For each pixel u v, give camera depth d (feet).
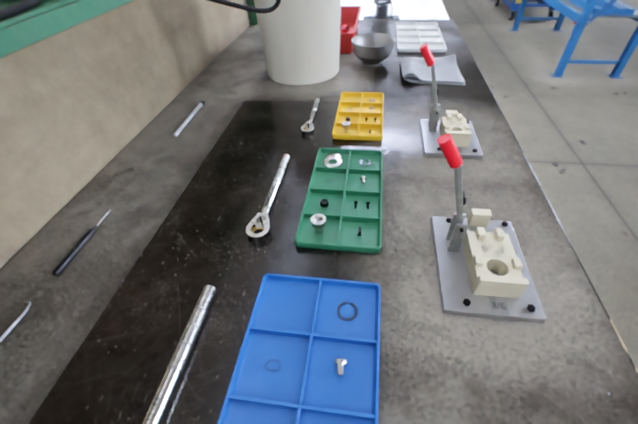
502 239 1.264
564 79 9.047
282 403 0.949
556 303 1.181
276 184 1.669
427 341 1.102
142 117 2.216
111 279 1.329
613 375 1.003
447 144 1.012
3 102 1.364
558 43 11.122
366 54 2.721
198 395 1.005
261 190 1.700
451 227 1.322
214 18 3.099
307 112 2.290
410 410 0.956
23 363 1.093
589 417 0.926
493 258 1.217
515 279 1.124
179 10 2.541
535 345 1.076
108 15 1.871
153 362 1.082
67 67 1.642
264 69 2.894
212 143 2.046
